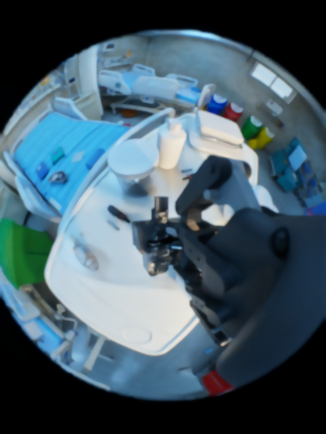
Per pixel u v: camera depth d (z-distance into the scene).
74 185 0.547
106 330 0.159
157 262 0.159
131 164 0.174
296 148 1.122
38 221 0.898
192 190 0.063
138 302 0.200
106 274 0.206
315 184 1.469
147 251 0.160
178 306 0.211
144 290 0.211
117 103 1.491
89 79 0.524
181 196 0.078
